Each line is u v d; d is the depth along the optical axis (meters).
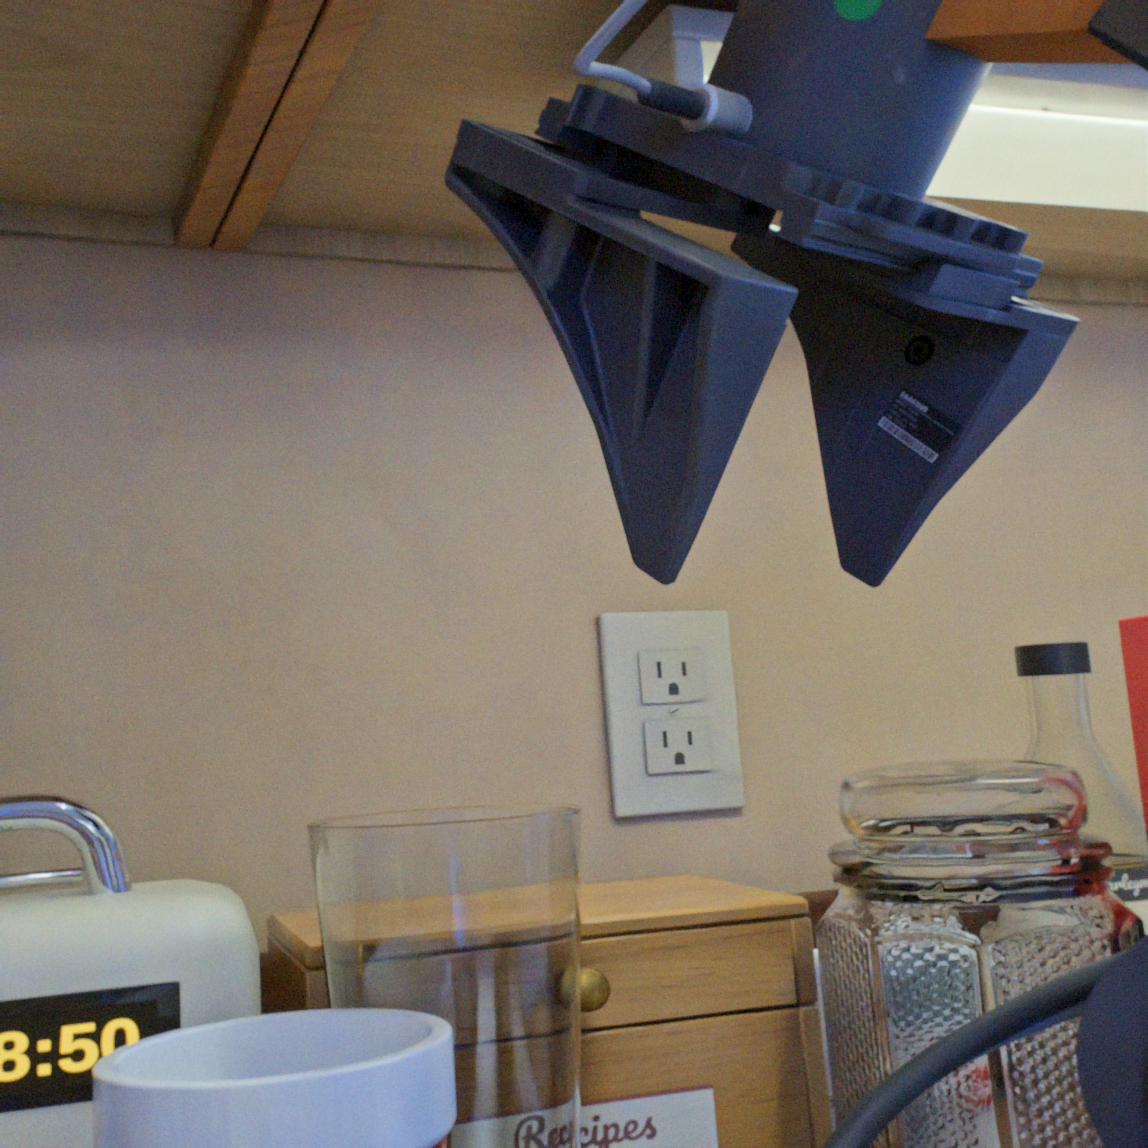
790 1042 0.535
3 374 0.661
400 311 0.731
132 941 0.421
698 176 0.329
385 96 0.573
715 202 0.338
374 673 0.702
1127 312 0.897
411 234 0.728
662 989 0.524
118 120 0.584
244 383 0.698
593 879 0.728
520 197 0.359
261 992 0.645
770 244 0.415
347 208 0.689
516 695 0.726
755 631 0.779
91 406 0.672
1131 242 0.816
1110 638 0.861
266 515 0.694
